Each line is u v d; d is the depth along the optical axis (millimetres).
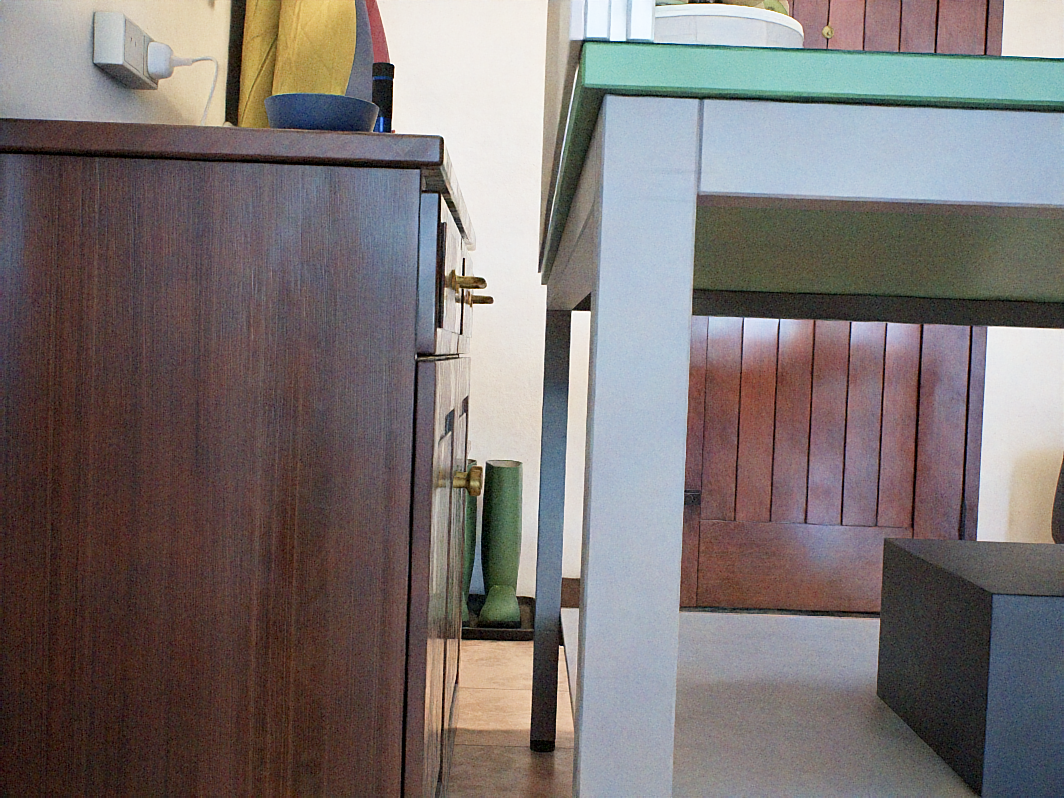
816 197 543
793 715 1522
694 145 541
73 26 1347
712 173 541
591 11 529
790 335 3269
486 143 3227
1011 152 542
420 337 1132
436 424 1143
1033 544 1605
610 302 543
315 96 1174
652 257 543
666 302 544
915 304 2049
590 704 550
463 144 3226
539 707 2073
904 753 1388
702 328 3254
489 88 3222
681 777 1282
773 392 3274
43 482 1110
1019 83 530
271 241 1105
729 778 1284
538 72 3222
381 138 1087
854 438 3282
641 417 545
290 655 1119
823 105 540
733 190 542
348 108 1187
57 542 1112
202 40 1887
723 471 3280
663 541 548
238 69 2131
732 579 3282
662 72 530
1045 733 1249
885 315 2049
